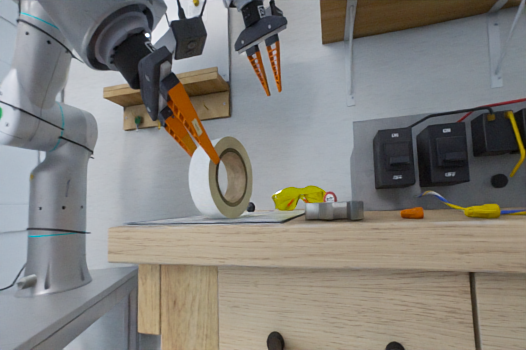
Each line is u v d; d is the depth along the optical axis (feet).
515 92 2.208
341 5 2.107
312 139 2.617
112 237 1.023
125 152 3.183
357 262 0.791
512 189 1.353
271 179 2.703
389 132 1.346
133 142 3.161
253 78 2.810
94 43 0.924
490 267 0.706
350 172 2.509
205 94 2.884
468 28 2.318
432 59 2.377
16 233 5.518
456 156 1.199
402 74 2.435
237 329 0.984
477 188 1.391
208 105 2.867
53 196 2.196
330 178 2.554
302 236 0.837
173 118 1.133
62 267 2.199
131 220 3.111
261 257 0.867
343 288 0.896
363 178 1.543
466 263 0.720
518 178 1.350
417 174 1.470
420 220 0.801
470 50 2.305
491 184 1.371
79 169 2.360
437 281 0.826
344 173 2.523
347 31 2.420
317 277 0.920
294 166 2.649
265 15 1.717
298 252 0.838
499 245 0.703
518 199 1.343
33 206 2.175
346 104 2.550
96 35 0.908
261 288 0.969
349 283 0.892
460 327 0.805
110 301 2.284
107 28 0.909
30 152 5.832
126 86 2.806
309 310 0.921
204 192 1.035
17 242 5.531
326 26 2.357
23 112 2.000
